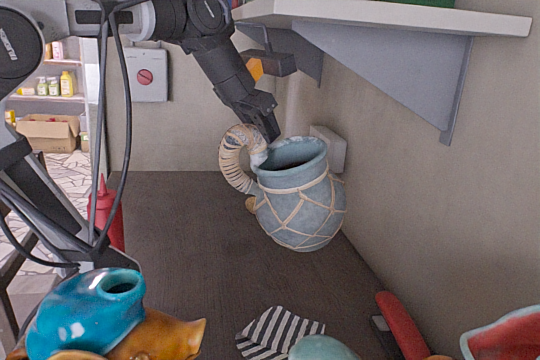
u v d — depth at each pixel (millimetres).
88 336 262
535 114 422
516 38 446
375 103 782
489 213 486
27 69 330
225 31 518
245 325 612
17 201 358
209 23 502
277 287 710
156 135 1649
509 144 456
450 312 558
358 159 860
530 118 428
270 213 642
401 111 687
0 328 793
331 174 649
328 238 663
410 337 540
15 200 357
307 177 613
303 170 598
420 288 630
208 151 1719
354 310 665
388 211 731
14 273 851
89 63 1464
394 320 565
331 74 1022
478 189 505
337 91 981
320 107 1107
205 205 1020
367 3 381
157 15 444
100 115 401
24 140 359
